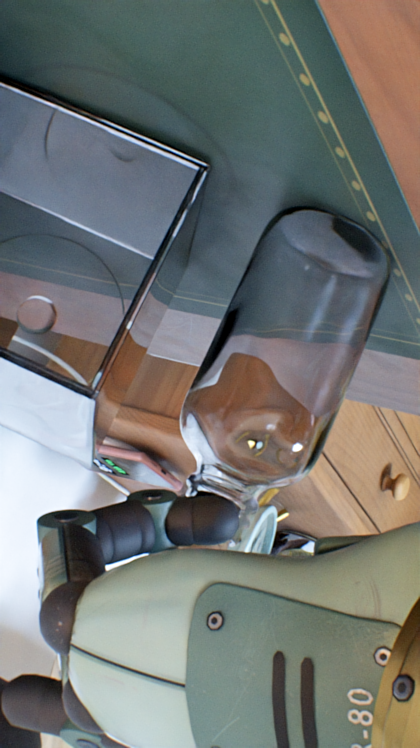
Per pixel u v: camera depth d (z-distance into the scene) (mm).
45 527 255
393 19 237
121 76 302
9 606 1359
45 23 293
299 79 271
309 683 181
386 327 373
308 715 183
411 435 1287
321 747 185
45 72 316
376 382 419
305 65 264
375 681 177
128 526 264
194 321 440
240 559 201
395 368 401
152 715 201
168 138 322
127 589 206
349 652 178
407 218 307
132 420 1157
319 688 181
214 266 387
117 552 263
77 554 236
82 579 225
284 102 282
